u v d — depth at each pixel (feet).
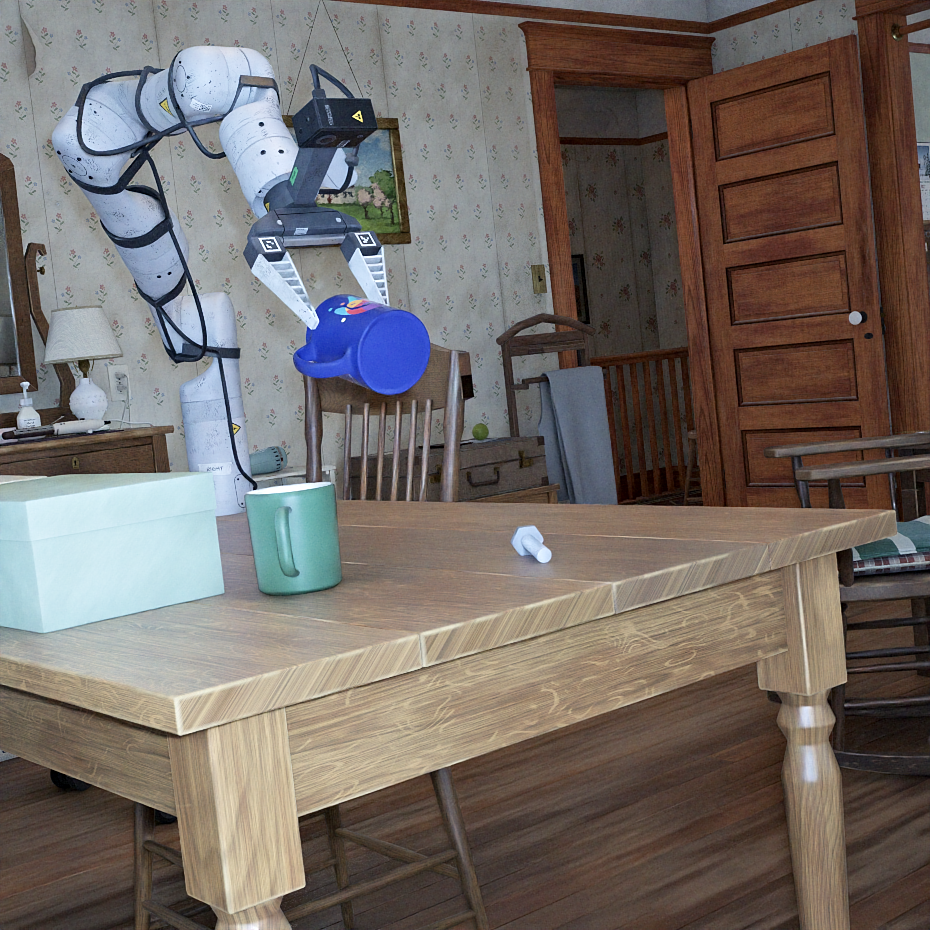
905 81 18.924
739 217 20.186
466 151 17.969
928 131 24.468
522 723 3.884
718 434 21.132
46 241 14.467
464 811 9.810
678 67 20.374
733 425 20.734
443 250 17.720
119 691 3.198
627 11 19.826
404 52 17.365
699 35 20.769
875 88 18.820
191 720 3.015
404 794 10.344
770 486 20.373
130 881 9.130
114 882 9.143
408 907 8.192
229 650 3.446
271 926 3.328
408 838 9.379
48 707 4.074
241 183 4.790
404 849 7.346
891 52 18.728
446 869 7.043
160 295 6.568
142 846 7.091
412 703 3.648
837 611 4.665
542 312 18.762
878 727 10.734
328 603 3.984
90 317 13.533
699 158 20.570
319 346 4.507
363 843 7.601
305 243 4.716
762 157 19.715
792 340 19.730
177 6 15.426
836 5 19.186
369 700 3.563
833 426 19.395
